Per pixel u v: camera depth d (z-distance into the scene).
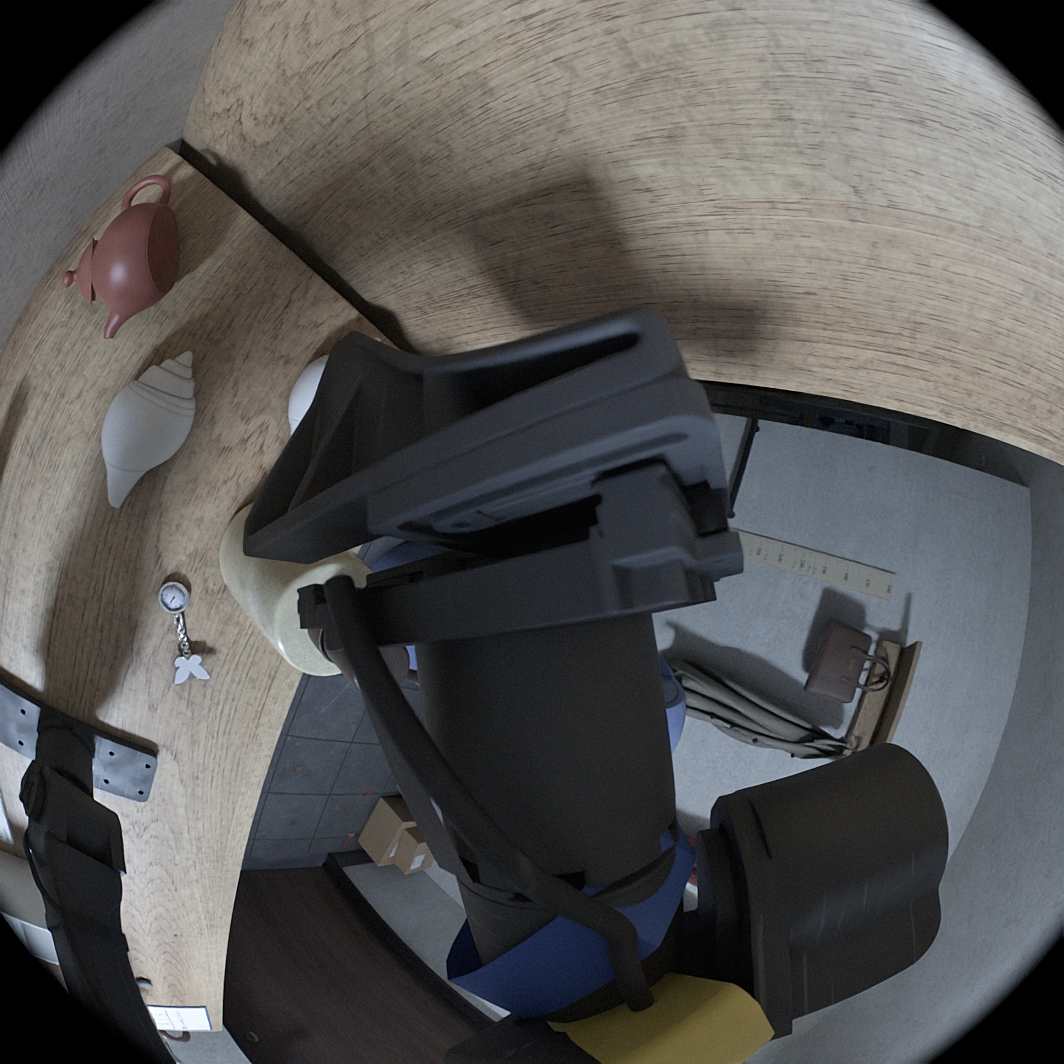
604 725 0.067
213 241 0.186
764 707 1.134
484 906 0.060
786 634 1.330
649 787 0.067
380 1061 0.361
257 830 1.060
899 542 1.196
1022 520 0.851
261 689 0.316
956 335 0.103
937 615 1.010
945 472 1.147
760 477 1.631
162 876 0.199
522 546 0.089
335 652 0.185
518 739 0.065
